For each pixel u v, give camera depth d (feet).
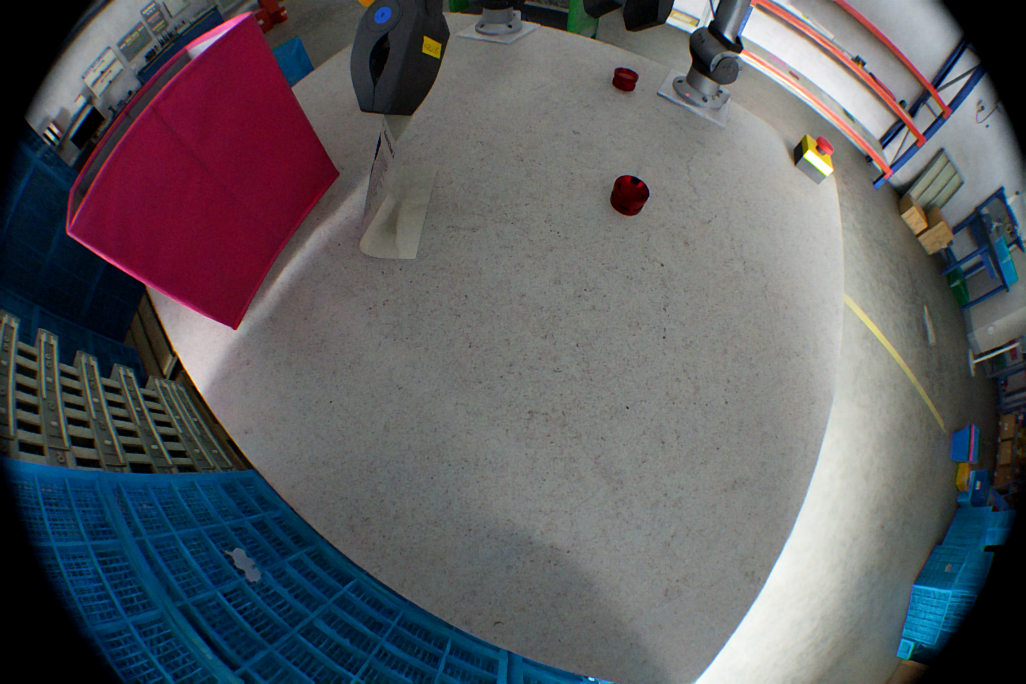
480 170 1.309
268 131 0.844
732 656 2.198
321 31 6.661
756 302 1.136
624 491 0.944
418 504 0.933
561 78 1.544
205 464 2.239
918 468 2.649
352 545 0.877
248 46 0.542
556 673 1.304
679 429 0.999
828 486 2.877
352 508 0.919
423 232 1.217
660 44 5.806
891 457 2.847
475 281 1.155
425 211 1.243
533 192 1.271
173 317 1.125
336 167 1.347
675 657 0.715
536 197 1.263
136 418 1.650
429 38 0.739
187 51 0.597
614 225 1.227
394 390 1.042
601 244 1.200
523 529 0.912
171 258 0.667
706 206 1.271
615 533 0.902
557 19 4.097
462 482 0.958
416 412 1.022
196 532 0.794
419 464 0.973
